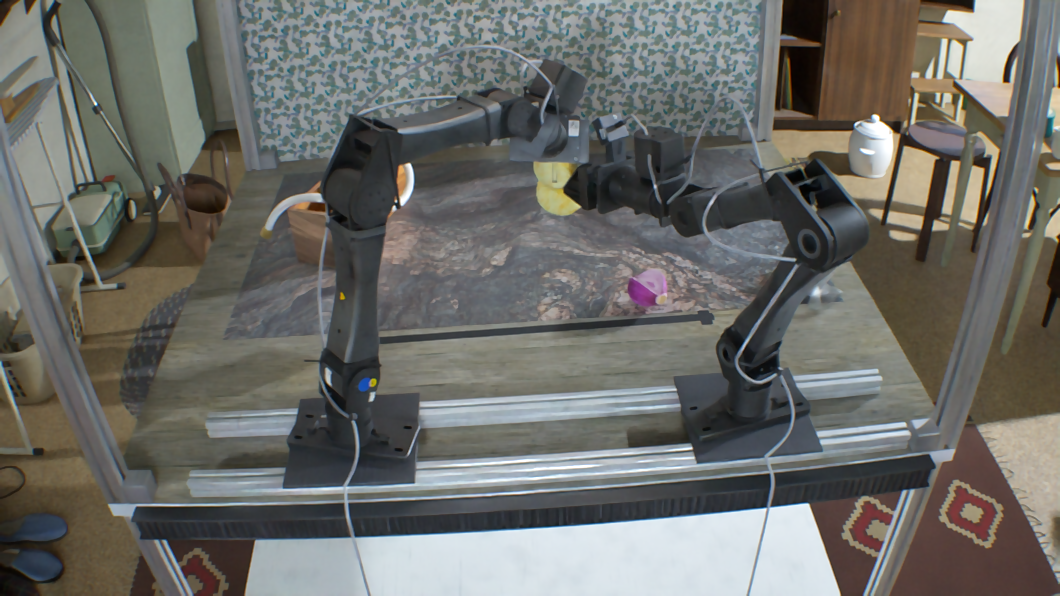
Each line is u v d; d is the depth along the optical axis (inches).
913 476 48.97
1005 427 96.83
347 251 44.06
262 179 81.67
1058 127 90.43
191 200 140.45
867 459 49.47
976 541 83.06
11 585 78.73
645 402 53.04
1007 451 93.53
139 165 140.07
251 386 56.93
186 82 156.64
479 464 49.12
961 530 84.56
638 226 71.69
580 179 53.40
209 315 63.73
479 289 65.10
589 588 71.99
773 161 81.00
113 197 139.65
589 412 53.29
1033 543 81.65
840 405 53.42
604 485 49.03
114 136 142.50
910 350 109.88
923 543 83.77
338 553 75.69
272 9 75.57
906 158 156.00
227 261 69.84
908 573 80.86
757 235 70.09
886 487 49.48
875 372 53.98
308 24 76.75
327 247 67.21
